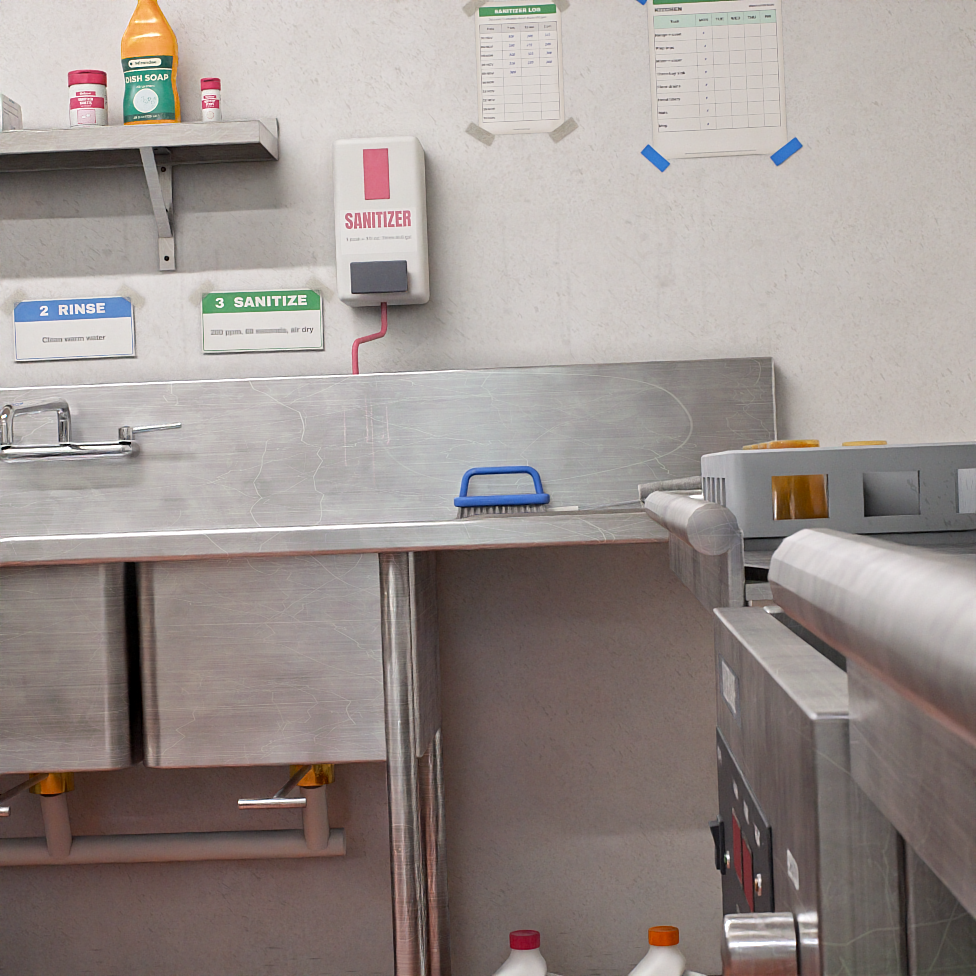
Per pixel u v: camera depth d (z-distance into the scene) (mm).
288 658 2887
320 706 2885
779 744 986
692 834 3441
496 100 3447
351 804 3466
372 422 3406
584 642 3447
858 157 3422
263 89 3465
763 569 1527
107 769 2901
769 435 3377
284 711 2888
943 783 600
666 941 3018
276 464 3414
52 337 3480
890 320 3421
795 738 905
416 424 3403
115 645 2904
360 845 3466
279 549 2771
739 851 1244
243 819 3474
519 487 3396
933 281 3417
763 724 1077
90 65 3478
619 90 3439
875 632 517
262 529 2773
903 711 673
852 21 3421
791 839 942
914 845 660
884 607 510
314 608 2885
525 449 3395
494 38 3447
